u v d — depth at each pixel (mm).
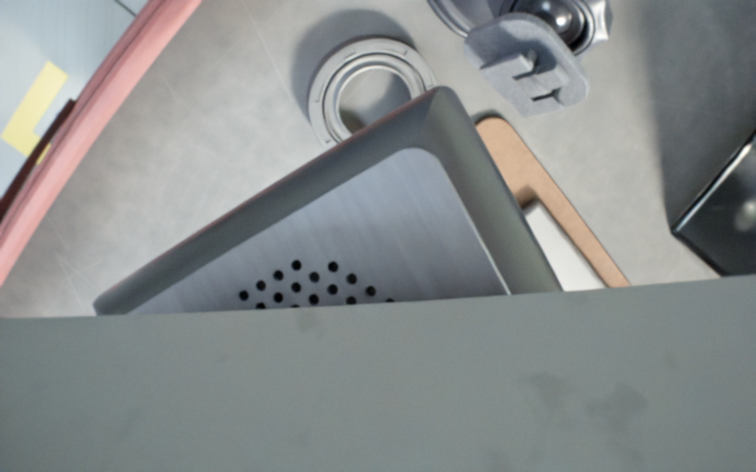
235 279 85
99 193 176
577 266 223
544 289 79
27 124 890
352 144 84
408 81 177
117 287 93
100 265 186
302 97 178
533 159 204
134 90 165
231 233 87
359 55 171
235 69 169
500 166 202
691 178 227
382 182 81
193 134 175
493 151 199
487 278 78
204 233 89
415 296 80
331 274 82
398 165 80
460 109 84
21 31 822
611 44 193
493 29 122
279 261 84
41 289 185
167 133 173
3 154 900
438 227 79
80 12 837
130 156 173
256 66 170
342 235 82
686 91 208
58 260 182
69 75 875
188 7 158
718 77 209
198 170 180
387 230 81
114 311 91
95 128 166
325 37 171
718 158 226
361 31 173
